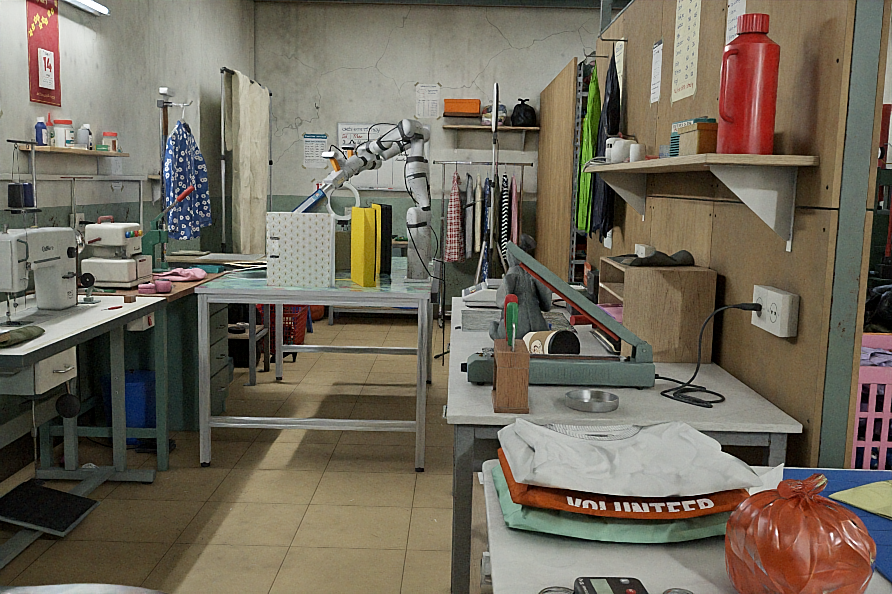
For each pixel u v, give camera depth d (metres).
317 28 7.786
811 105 1.756
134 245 3.933
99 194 4.503
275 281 3.862
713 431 1.755
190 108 5.992
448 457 4.057
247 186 6.589
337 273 4.422
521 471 1.328
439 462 3.982
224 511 3.338
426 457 4.049
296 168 7.951
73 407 3.045
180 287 3.929
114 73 4.658
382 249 4.400
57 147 3.731
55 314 3.092
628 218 3.592
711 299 2.279
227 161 6.990
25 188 3.395
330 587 2.737
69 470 3.606
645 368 1.978
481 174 7.935
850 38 1.611
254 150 6.855
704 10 2.547
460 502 1.778
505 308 1.852
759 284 2.029
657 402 1.876
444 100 7.642
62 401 3.042
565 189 5.824
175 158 4.734
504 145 7.898
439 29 7.772
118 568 2.834
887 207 6.413
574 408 1.793
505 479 1.507
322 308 7.850
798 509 1.064
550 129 6.871
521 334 2.450
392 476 3.778
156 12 5.276
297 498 3.492
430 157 7.921
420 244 4.100
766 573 1.062
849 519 1.071
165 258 4.950
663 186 2.997
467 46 7.788
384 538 3.122
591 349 2.464
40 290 3.163
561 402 1.856
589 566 1.201
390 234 4.399
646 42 3.331
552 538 1.293
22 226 3.712
